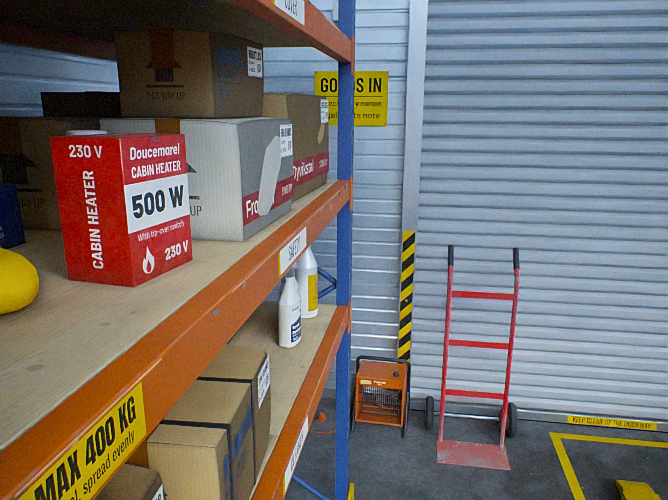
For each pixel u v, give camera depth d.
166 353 0.552
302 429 1.266
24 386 0.475
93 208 0.724
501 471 2.847
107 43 1.704
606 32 2.727
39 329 0.597
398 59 2.962
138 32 1.004
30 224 1.081
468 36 2.822
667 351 3.075
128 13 1.193
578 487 2.728
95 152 0.702
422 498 2.645
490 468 2.870
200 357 0.640
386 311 3.346
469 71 2.862
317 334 1.758
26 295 0.628
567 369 3.192
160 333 0.591
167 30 0.990
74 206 0.733
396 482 2.757
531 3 2.737
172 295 0.709
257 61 1.183
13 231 0.947
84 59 1.960
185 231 0.848
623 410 3.201
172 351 0.565
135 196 0.725
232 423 0.884
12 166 1.054
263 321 1.862
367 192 3.175
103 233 0.730
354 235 3.253
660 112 2.777
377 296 3.333
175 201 0.815
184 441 0.822
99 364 0.516
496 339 3.217
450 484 2.745
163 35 0.994
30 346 0.554
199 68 0.994
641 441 3.112
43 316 0.634
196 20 1.281
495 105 2.884
